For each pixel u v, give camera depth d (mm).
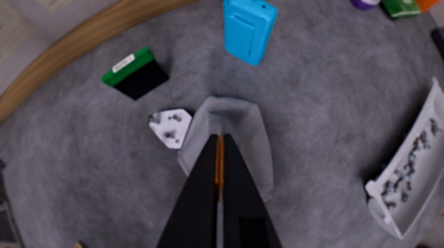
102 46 327
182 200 71
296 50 314
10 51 192
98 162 289
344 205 268
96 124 300
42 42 241
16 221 260
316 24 324
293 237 263
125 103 305
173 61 315
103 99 307
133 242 265
